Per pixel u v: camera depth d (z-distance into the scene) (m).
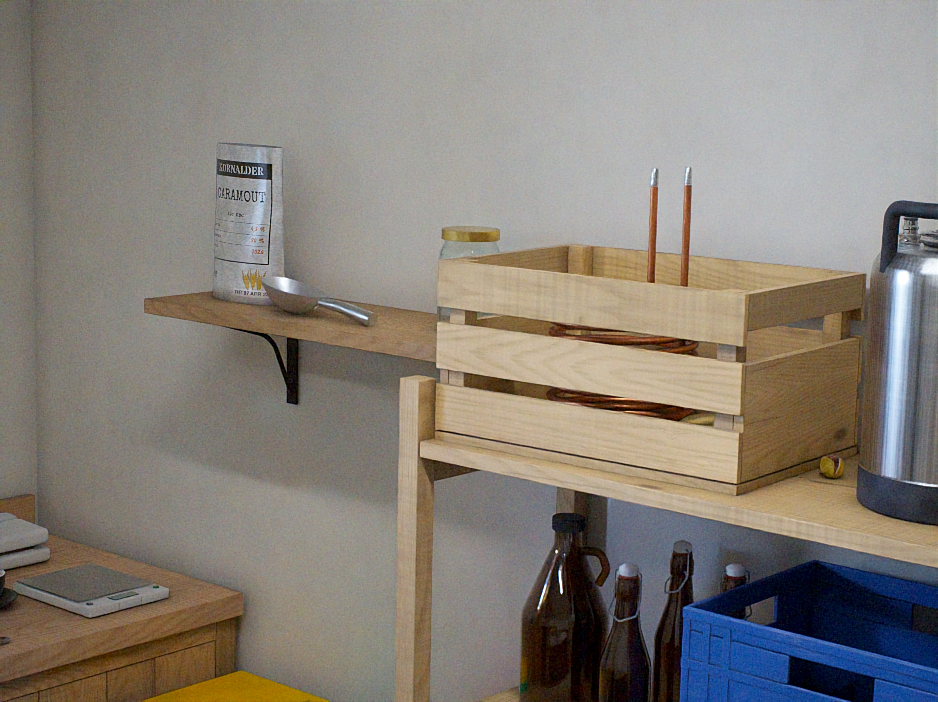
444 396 2.502
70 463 3.653
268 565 3.308
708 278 2.582
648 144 2.680
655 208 2.394
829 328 2.449
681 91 2.634
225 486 3.360
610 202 2.735
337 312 2.966
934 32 2.375
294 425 3.225
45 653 3.016
